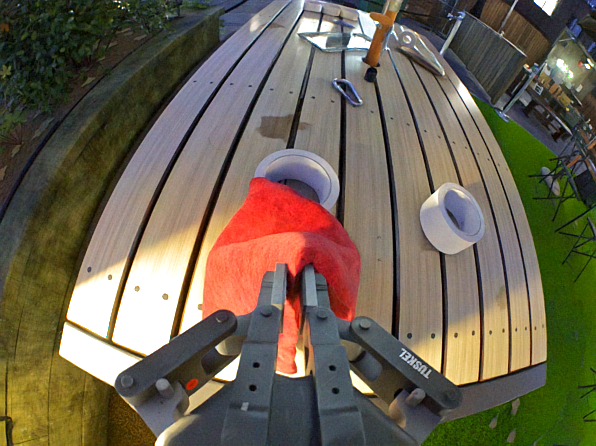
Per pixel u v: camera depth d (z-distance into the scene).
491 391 0.227
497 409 0.804
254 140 0.361
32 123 0.458
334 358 0.075
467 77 2.793
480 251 0.334
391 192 0.364
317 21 0.702
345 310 0.158
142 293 0.239
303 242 0.141
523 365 0.246
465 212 0.330
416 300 0.282
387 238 0.317
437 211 0.296
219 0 2.937
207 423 0.053
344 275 0.155
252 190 0.255
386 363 0.079
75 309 0.210
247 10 2.633
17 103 0.489
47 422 0.277
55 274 0.443
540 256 1.364
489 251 0.337
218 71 0.447
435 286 0.294
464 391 0.228
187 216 0.290
